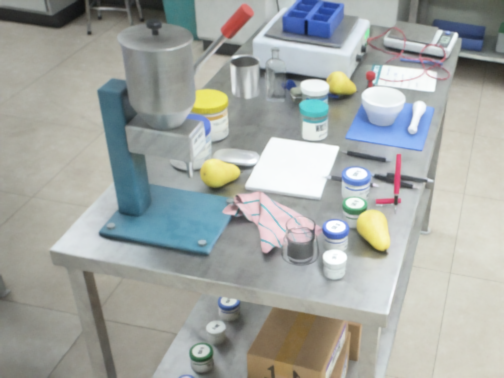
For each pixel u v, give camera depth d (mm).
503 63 4557
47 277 2576
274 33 2097
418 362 2403
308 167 1712
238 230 1507
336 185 1681
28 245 2709
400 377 2342
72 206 2931
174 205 1538
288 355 1724
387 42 2363
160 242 1433
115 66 4020
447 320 2582
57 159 3203
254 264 1422
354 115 1974
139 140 1366
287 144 1790
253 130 1856
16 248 2689
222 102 1754
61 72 3899
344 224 1471
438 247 2929
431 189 2863
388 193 1673
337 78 2003
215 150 1759
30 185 3024
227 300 2150
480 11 4391
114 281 2591
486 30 4455
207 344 1999
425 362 2406
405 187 1701
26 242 2722
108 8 4275
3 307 2436
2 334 2338
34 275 2579
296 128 1886
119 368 2267
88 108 3604
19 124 3418
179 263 1404
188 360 2024
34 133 3364
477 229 3057
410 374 2356
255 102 1984
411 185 1694
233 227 1514
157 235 1450
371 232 1476
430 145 1876
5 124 3406
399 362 2395
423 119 1983
